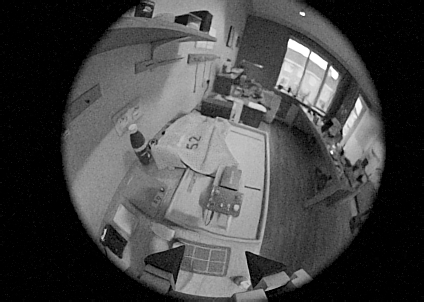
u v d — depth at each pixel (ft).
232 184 1.095
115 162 0.882
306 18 1.564
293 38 4.272
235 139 1.924
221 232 0.898
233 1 1.380
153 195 0.996
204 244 0.778
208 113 2.492
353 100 4.355
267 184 1.323
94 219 0.333
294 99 7.641
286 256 2.095
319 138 4.359
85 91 0.255
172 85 1.696
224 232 0.902
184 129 1.834
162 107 1.679
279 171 5.341
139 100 1.057
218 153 1.589
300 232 2.889
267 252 2.394
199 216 0.994
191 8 0.722
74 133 0.237
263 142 2.005
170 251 0.205
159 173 1.268
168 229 0.760
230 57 4.855
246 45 5.846
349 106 5.039
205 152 1.558
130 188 0.939
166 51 1.076
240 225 0.979
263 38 5.031
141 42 0.539
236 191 1.049
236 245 0.814
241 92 5.181
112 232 0.418
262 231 0.874
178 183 1.244
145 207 0.861
